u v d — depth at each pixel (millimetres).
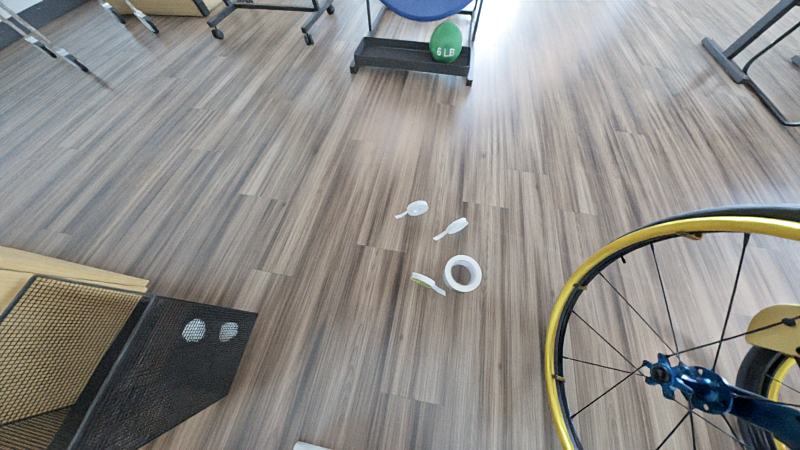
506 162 848
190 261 676
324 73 1116
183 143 902
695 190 792
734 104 1033
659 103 1022
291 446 484
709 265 663
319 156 864
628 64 1174
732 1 1675
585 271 497
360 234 715
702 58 1227
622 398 517
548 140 902
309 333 587
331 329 591
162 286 641
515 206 760
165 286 642
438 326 593
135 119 975
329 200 773
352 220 737
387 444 485
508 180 810
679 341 569
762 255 676
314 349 570
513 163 846
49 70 1183
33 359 381
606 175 822
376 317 604
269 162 852
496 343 574
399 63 1029
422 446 483
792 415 215
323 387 533
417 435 492
